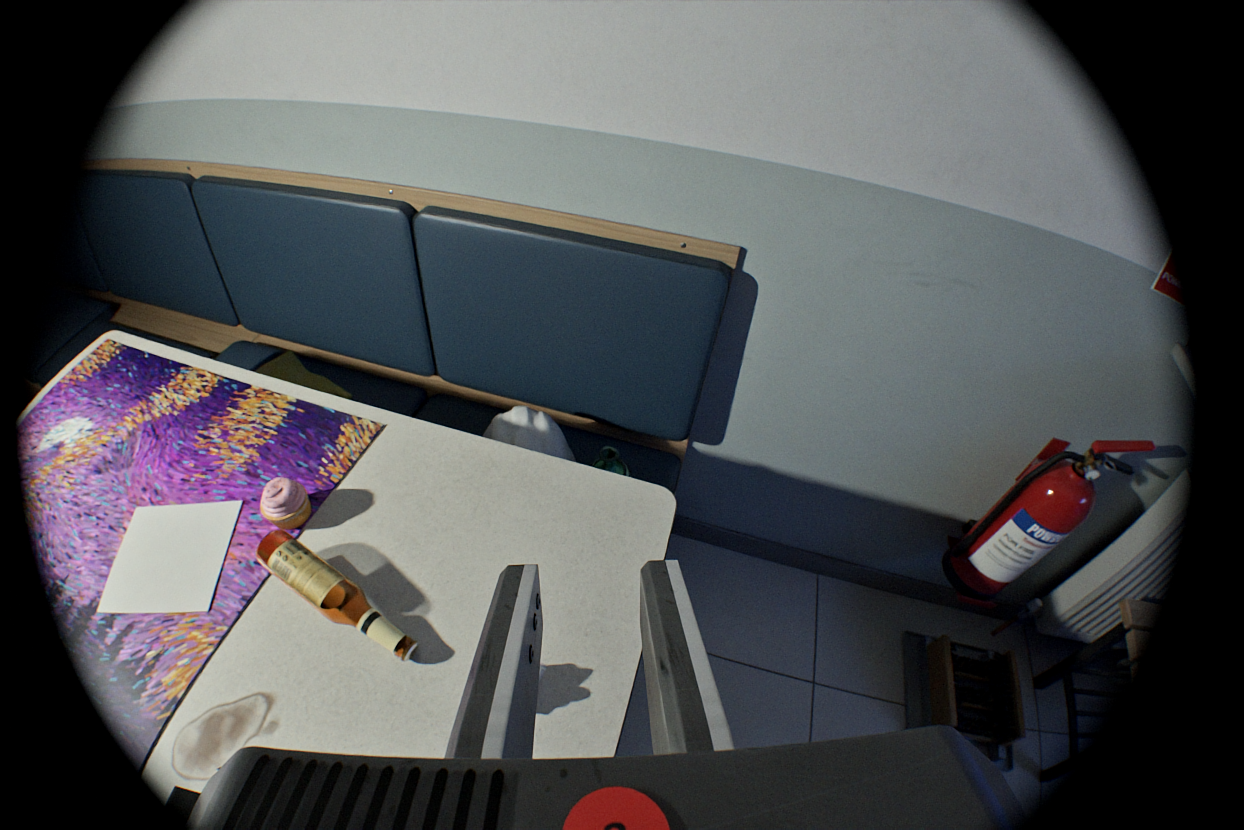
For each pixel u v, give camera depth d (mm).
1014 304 806
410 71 831
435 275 1055
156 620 546
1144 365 784
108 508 643
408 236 1017
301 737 486
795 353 1006
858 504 1244
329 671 537
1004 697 1119
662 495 737
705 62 709
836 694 1235
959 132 667
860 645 1328
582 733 516
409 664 552
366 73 851
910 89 652
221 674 519
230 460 723
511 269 995
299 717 500
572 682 552
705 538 1508
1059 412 909
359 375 1291
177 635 538
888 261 829
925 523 1222
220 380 838
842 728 1176
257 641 550
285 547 572
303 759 56
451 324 1127
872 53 638
